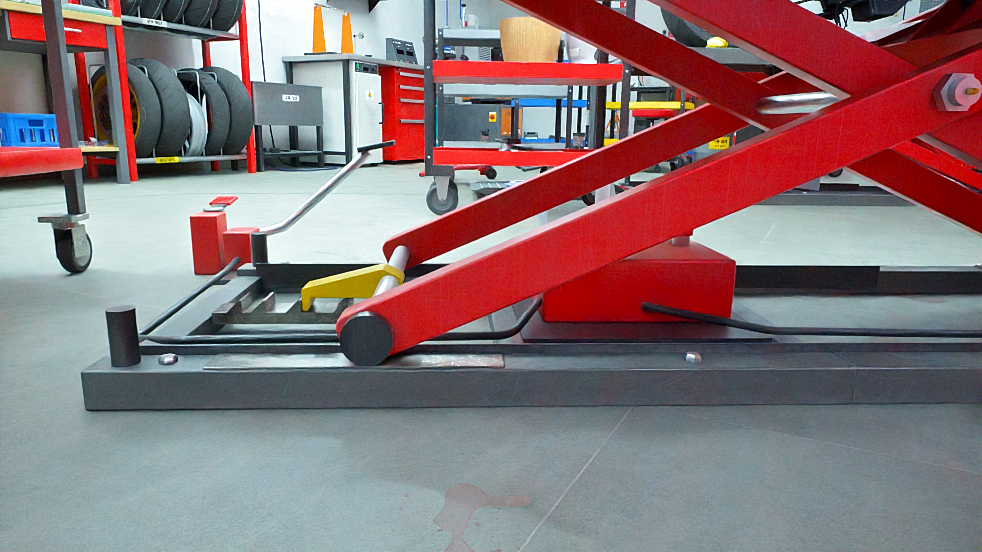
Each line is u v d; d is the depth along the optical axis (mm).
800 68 841
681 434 757
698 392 831
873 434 764
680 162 5706
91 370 787
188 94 4300
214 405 802
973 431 776
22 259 1661
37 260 1652
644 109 5306
